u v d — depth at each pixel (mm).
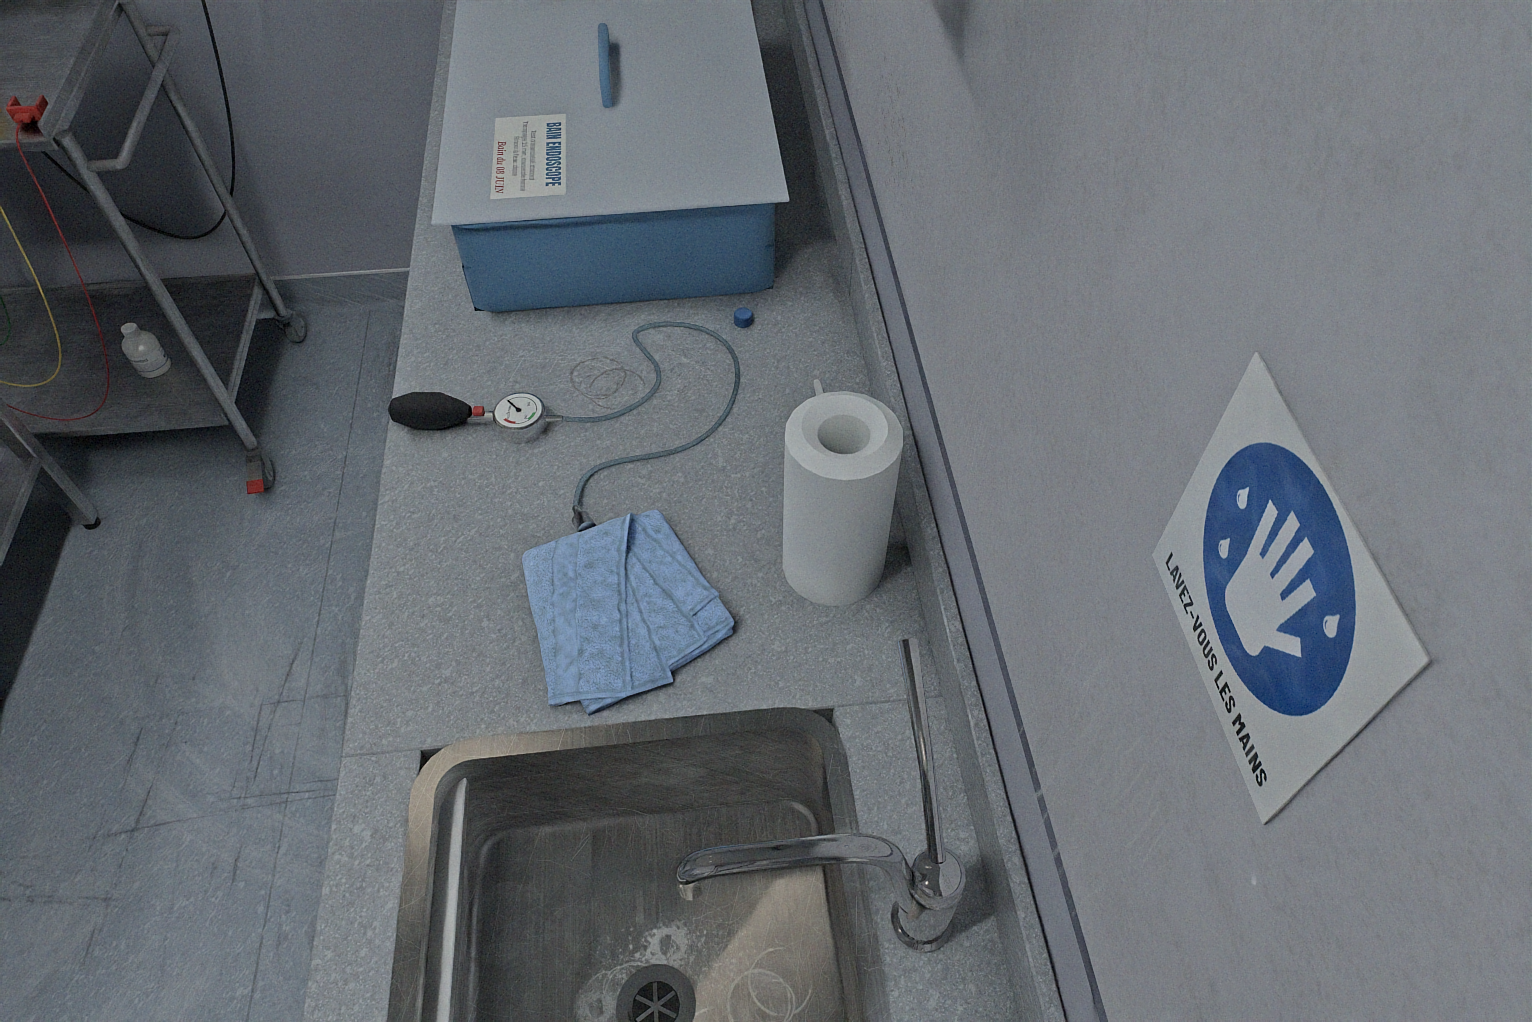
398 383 1315
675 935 1100
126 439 2464
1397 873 396
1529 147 308
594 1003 1062
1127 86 561
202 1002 1736
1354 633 402
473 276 1342
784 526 1078
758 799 1177
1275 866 482
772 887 1129
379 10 2154
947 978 894
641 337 1361
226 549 2275
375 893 941
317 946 915
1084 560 682
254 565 2249
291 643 2134
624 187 1293
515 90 1421
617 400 1295
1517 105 311
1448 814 366
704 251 1343
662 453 1244
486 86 1427
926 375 1079
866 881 941
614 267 1349
